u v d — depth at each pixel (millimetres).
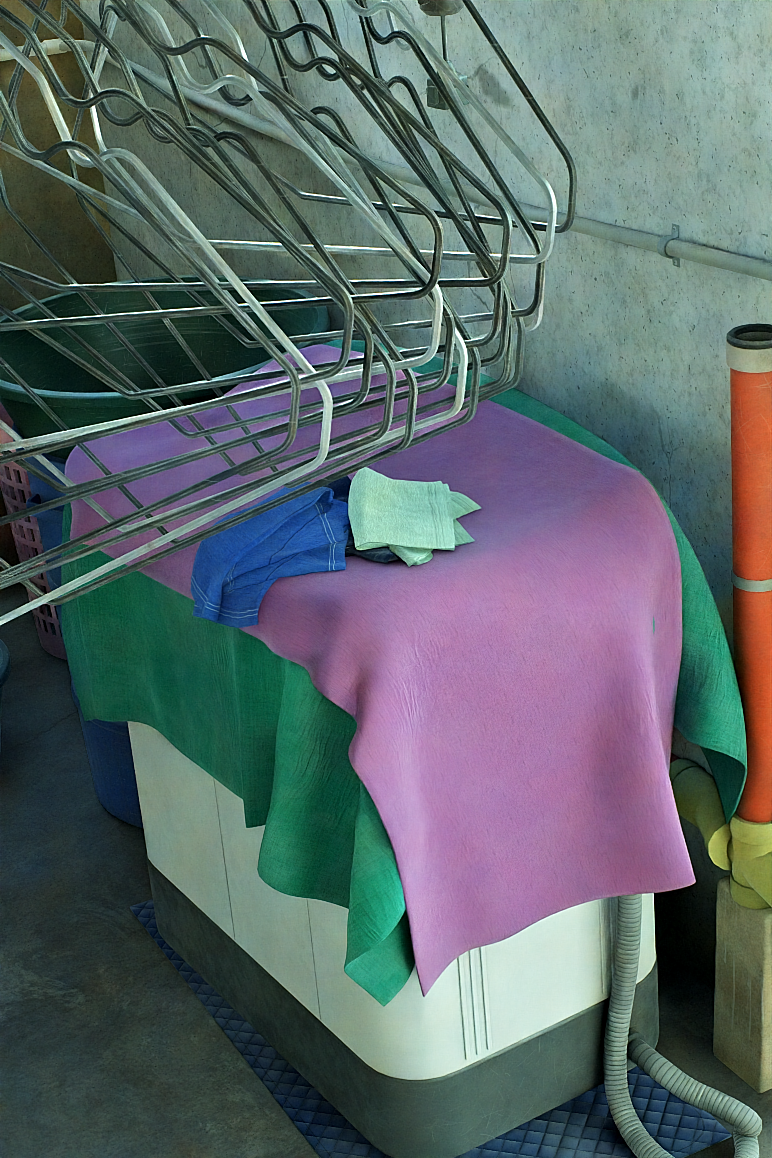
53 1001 3101
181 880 3007
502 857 2490
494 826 2470
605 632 2414
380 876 2368
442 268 3119
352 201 619
